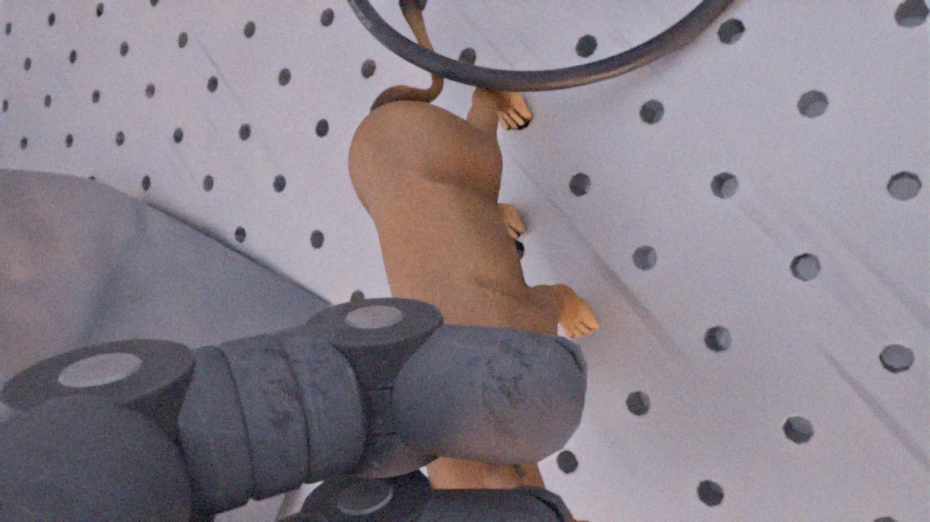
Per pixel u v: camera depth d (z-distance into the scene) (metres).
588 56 0.200
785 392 0.163
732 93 0.170
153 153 0.282
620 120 0.185
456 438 0.097
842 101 0.158
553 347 0.099
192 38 0.272
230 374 0.092
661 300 0.178
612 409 0.184
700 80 0.174
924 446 0.149
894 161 0.153
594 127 0.188
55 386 0.086
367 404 0.099
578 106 0.191
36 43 0.328
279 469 0.092
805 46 0.163
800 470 0.161
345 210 0.231
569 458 0.198
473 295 0.142
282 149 0.246
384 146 0.147
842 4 0.159
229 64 0.261
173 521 0.078
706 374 0.172
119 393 0.083
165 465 0.079
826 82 0.160
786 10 0.165
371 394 0.099
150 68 0.285
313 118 0.239
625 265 0.183
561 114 0.193
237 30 0.259
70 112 0.313
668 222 0.178
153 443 0.079
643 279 0.180
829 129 0.160
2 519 0.060
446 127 0.151
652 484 0.178
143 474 0.075
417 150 0.147
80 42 0.310
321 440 0.094
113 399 0.081
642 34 0.182
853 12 0.158
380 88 0.225
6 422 0.079
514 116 0.195
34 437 0.071
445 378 0.096
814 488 0.159
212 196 0.264
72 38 0.313
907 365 0.161
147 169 0.284
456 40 0.211
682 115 0.176
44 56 0.324
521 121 0.196
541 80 0.177
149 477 0.076
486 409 0.094
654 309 0.179
